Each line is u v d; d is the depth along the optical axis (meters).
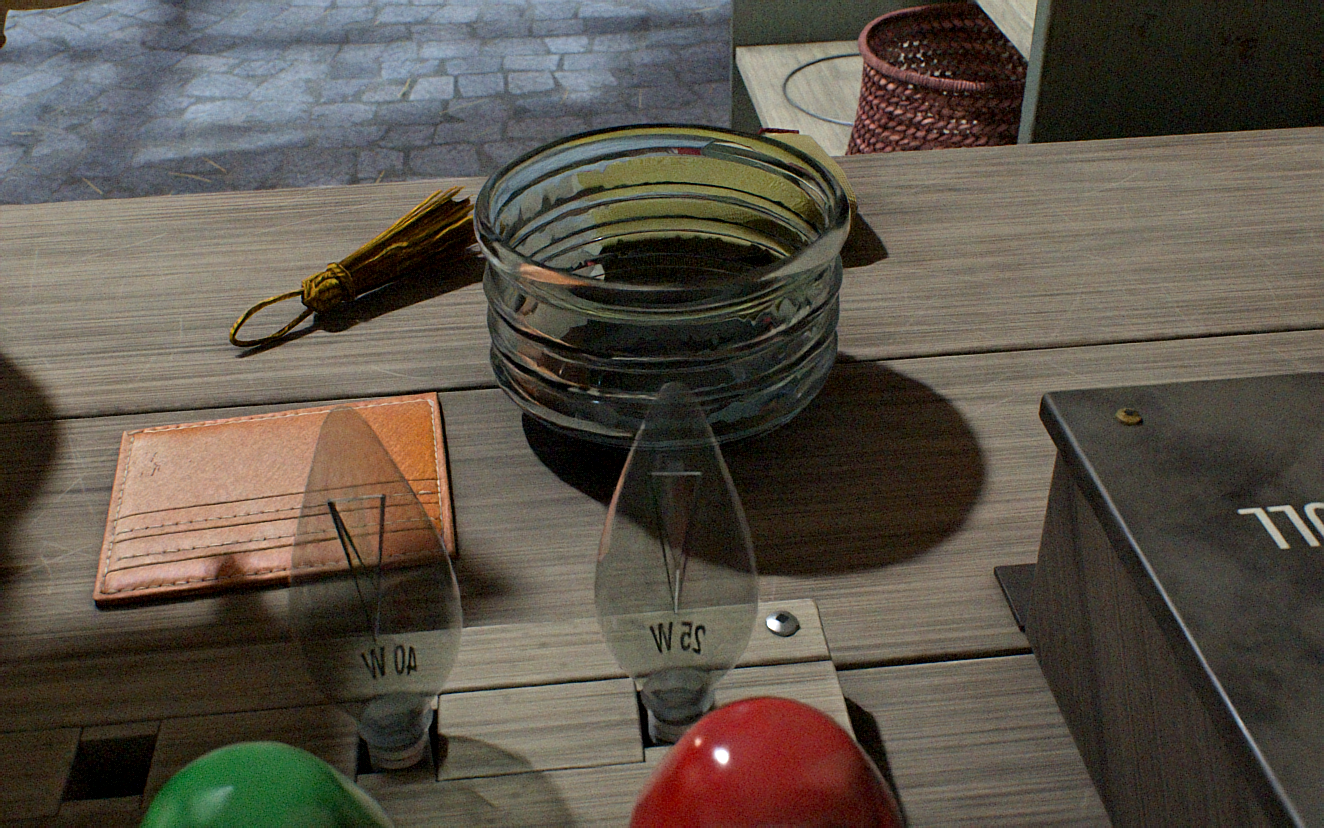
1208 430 0.319
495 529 0.413
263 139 2.724
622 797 0.299
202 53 3.111
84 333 0.506
